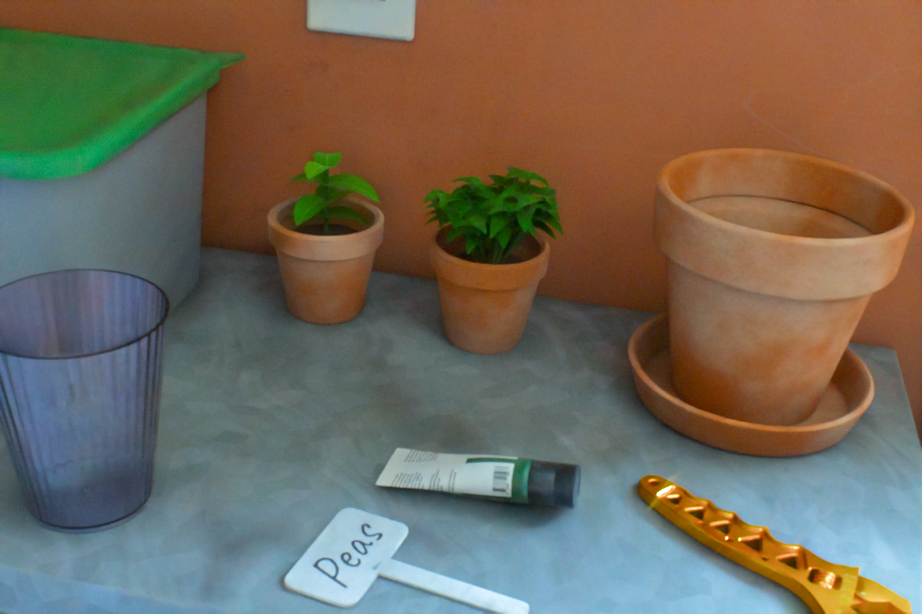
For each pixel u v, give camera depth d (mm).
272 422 614
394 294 758
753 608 506
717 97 690
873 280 570
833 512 573
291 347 687
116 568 504
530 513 557
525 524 549
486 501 563
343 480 572
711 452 614
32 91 627
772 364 598
